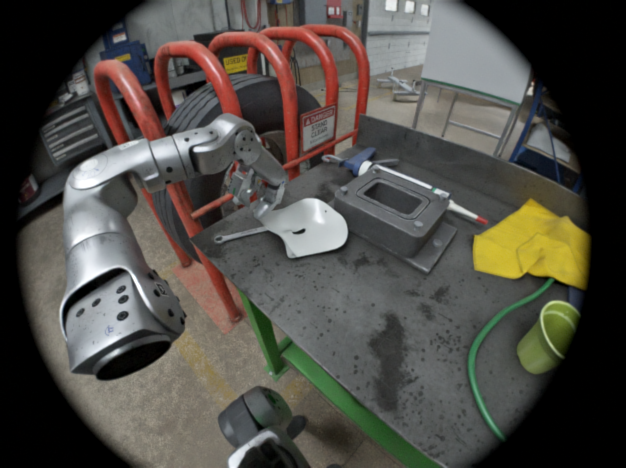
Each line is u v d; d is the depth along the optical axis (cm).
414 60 655.3
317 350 35.2
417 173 68.4
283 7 326.2
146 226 191.9
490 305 38.9
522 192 54.5
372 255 47.5
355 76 520.9
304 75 422.5
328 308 39.8
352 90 456.2
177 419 99.7
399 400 30.0
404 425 27.9
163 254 170.1
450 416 28.1
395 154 74.3
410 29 566.4
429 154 66.8
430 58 173.0
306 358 101.4
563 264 40.2
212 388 109.7
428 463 72.4
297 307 40.1
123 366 16.5
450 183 64.7
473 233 51.1
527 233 50.5
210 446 92.7
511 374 30.8
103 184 24.9
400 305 39.8
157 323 17.1
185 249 109.5
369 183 52.6
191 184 93.8
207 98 89.3
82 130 192.2
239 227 54.1
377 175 54.8
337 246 46.7
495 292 40.6
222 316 135.7
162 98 103.5
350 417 85.4
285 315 39.2
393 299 40.7
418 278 43.4
